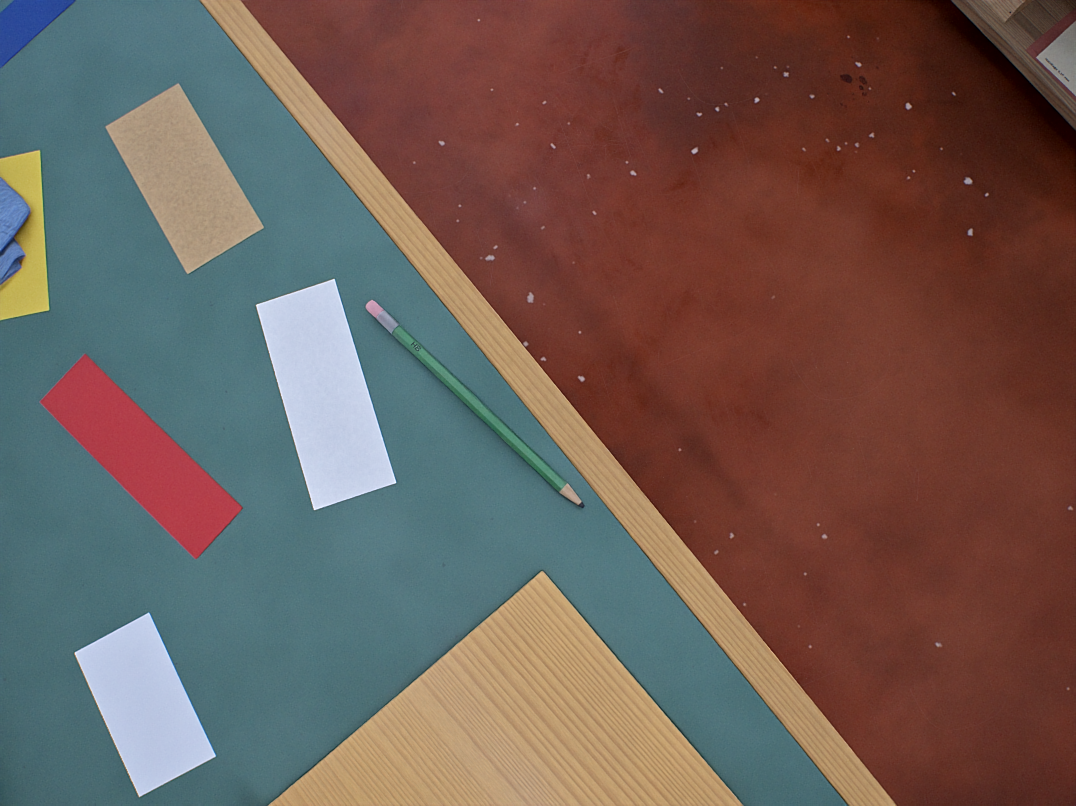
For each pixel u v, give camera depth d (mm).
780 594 1312
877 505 1336
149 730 424
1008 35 1335
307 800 413
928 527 1330
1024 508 1334
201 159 479
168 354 459
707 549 1325
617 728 419
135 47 493
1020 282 1401
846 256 1409
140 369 458
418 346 453
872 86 1464
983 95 1462
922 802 1256
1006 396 1366
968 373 1373
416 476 447
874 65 1472
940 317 1390
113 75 489
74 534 442
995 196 1428
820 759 421
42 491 446
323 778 415
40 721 425
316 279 466
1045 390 1368
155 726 424
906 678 1289
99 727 425
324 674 430
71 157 480
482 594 437
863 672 1291
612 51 1476
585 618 434
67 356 459
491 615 429
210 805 418
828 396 1367
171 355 459
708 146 1444
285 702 427
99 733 424
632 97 1460
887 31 1484
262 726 425
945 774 1263
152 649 431
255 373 457
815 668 1292
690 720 425
